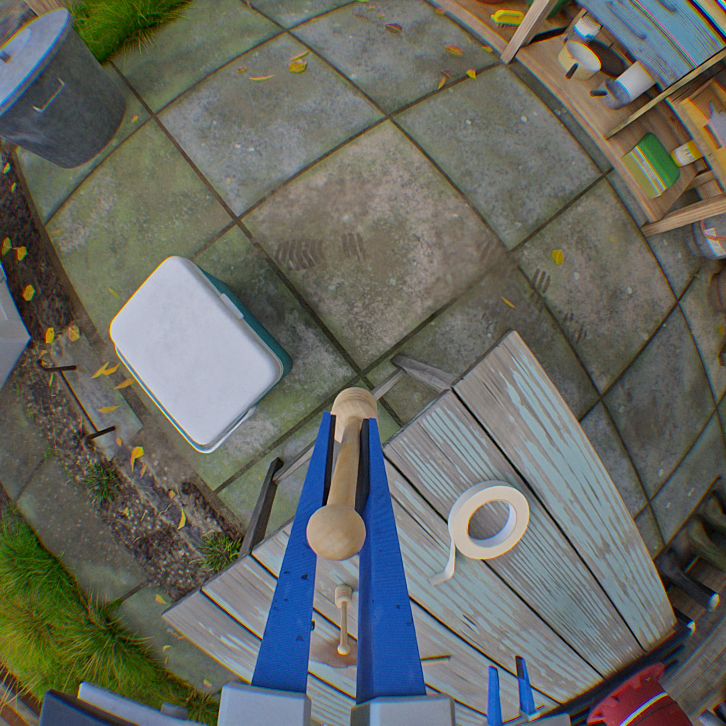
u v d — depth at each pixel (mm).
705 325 1160
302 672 56
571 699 441
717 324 1166
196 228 1040
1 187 964
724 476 1219
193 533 1090
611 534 415
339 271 1072
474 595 407
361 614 83
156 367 728
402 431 392
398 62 1039
